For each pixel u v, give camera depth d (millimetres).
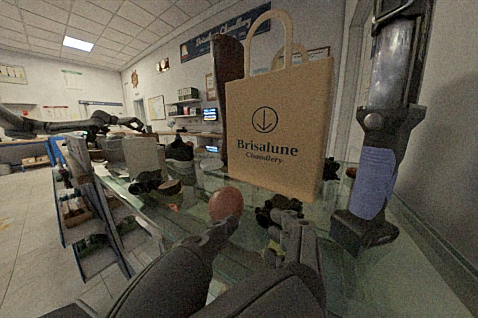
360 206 148
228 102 338
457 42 195
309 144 239
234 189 211
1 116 399
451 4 205
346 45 1214
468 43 178
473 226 154
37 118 3124
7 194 1761
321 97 211
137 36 2893
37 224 1231
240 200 199
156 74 3591
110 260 614
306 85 222
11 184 2104
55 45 2753
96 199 539
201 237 78
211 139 2992
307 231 83
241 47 414
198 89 2913
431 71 254
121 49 3367
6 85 2597
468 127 176
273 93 261
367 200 142
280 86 249
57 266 853
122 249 571
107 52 3419
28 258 874
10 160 2779
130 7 2075
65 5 1805
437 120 235
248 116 309
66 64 3482
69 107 3707
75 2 1790
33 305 624
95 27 2420
